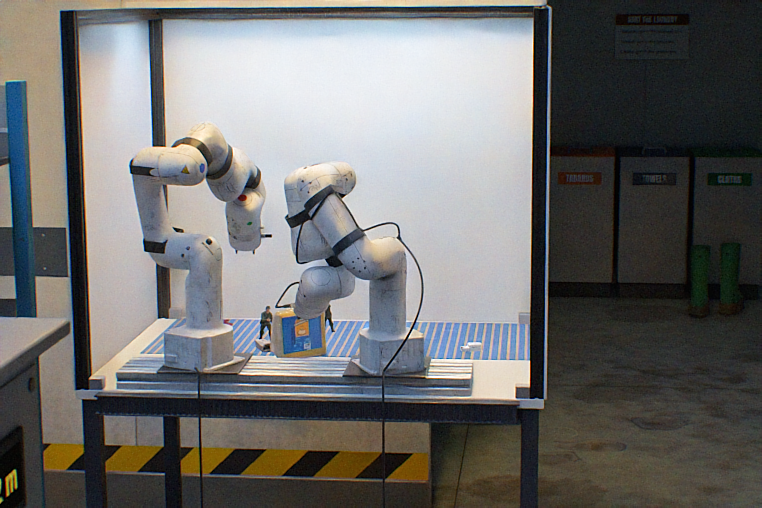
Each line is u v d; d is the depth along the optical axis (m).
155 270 3.952
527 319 3.883
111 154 3.526
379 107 3.857
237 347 3.647
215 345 3.242
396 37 3.823
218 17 3.830
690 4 8.596
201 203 3.947
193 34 3.874
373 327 3.236
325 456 4.887
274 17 3.815
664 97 8.699
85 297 3.230
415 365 3.215
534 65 3.050
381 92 3.850
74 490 4.997
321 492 4.905
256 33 3.857
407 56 3.828
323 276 3.289
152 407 3.224
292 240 3.298
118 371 3.263
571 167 8.382
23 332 0.996
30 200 3.199
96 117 3.401
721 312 8.032
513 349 3.609
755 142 8.687
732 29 8.594
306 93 3.870
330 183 3.147
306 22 3.839
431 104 3.842
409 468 4.863
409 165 3.875
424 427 4.835
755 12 8.564
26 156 3.171
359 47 3.836
